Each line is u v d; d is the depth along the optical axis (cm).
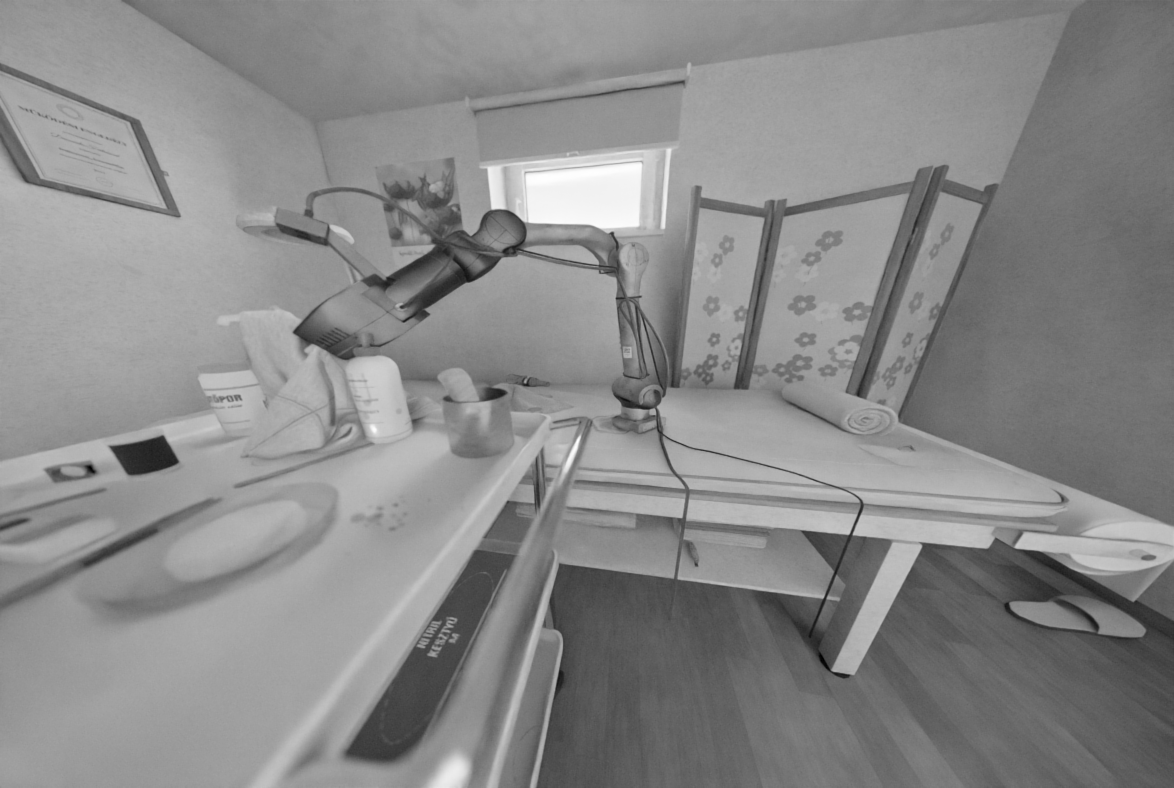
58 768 9.4
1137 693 57.2
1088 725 52.8
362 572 16.6
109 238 82.2
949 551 92.3
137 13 85.2
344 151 135.5
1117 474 76.0
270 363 30.2
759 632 69.0
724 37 94.9
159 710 10.8
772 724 53.3
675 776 47.3
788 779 46.9
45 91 72.0
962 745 50.5
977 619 71.5
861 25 91.4
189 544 16.9
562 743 51.2
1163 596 68.9
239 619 14.0
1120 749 49.9
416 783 7.3
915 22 90.6
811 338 114.1
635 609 74.7
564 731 52.7
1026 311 94.7
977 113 97.9
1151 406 71.5
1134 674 60.2
